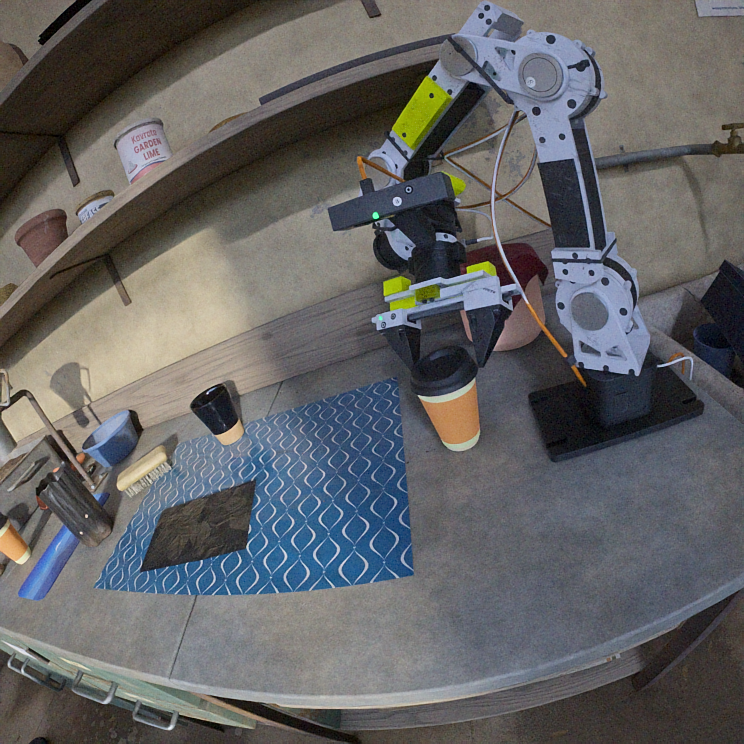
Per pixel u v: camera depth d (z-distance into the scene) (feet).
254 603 1.084
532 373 1.714
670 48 1.505
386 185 1.365
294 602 1.052
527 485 1.163
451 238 1.383
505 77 0.784
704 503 0.756
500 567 0.935
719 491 0.753
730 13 1.246
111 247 2.253
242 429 2.234
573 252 0.983
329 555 1.198
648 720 1.439
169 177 1.508
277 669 0.829
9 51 1.148
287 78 1.852
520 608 0.794
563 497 1.053
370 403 2.027
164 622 1.063
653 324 2.382
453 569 0.992
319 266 2.473
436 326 2.564
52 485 1.449
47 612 1.181
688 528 0.728
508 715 1.970
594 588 0.744
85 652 0.945
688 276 2.376
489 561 0.968
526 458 1.272
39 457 2.590
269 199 2.250
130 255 2.389
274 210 2.287
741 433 0.852
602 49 1.614
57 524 1.991
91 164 2.013
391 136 1.225
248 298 2.576
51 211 1.749
